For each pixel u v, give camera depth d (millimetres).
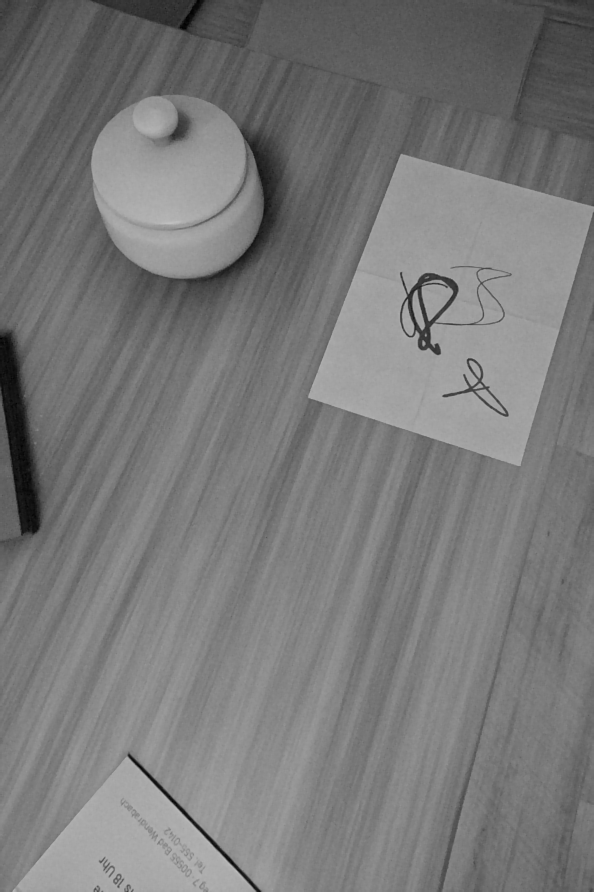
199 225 301
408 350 347
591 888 913
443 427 335
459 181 377
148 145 293
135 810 286
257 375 345
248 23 787
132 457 334
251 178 312
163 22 753
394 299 356
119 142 298
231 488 328
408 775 289
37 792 290
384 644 305
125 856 281
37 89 402
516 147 383
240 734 295
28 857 284
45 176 384
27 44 411
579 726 969
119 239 316
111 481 330
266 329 353
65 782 291
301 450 333
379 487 326
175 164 292
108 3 748
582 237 365
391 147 385
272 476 329
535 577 1032
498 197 373
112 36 412
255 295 359
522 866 920
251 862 281
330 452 332
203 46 409
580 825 933
